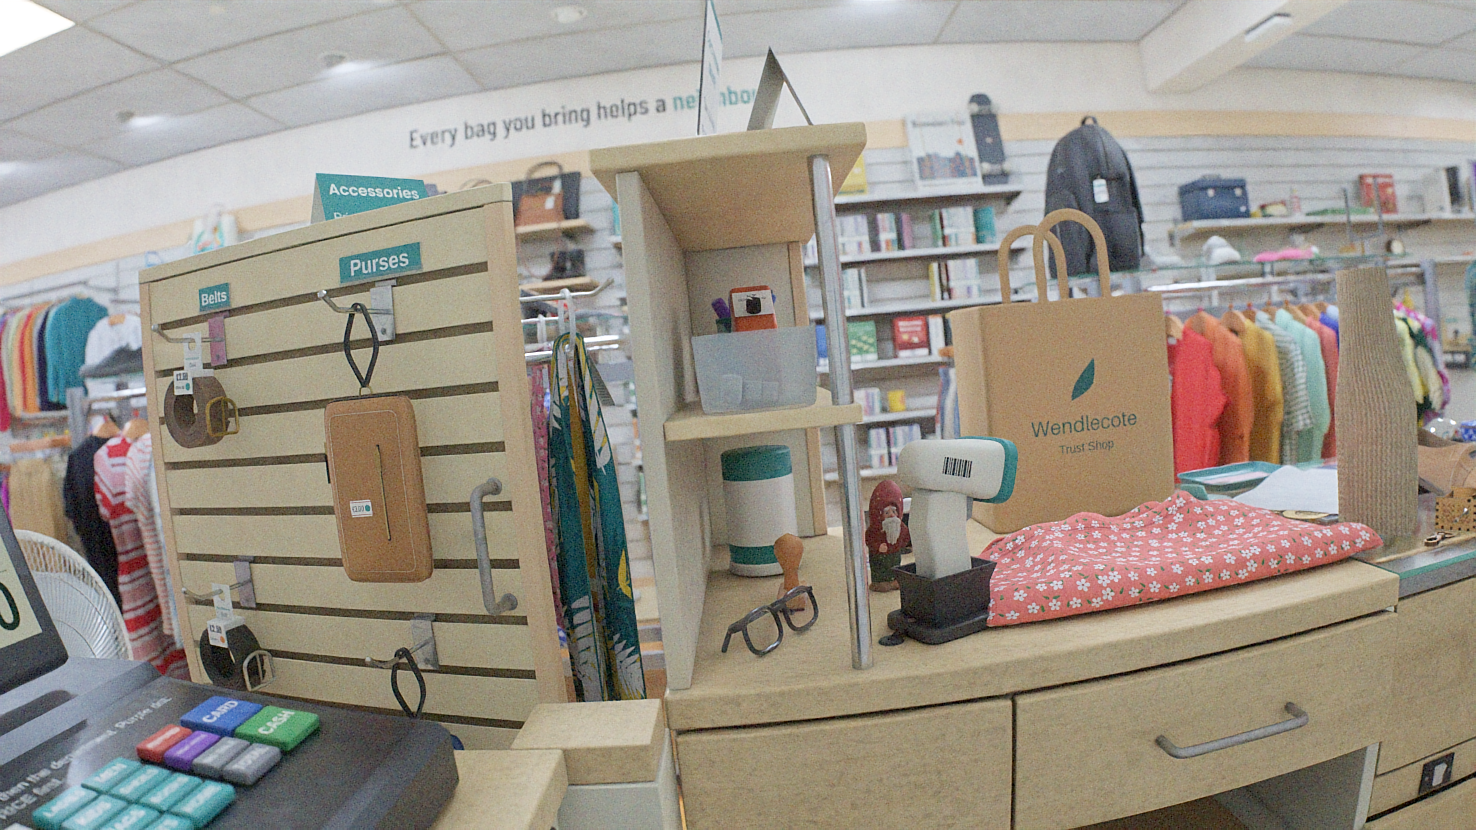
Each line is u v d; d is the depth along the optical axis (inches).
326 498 31.40
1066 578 28.24
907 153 163.22
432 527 30.18
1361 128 158.38
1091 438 41.36
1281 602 24.83
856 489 25.75
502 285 28.90
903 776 24.93
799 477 46.44
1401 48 138.73
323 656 32.42
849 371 25.74
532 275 154.11
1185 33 141.00
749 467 38.66
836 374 25.67
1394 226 159.21
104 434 82.69
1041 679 24.93
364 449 28.34
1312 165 160.20
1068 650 24.91
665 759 23.75
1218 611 25.41
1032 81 162.49
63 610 33.67
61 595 35.61
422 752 17.98
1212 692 24.42
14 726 14.44
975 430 43.95
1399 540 79.82
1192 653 24.73
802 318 46.07
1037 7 143.08
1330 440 76.76
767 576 38.92
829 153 25.51
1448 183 152.20
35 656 16.33
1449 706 24.83
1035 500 41.44
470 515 29.74
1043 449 41.37
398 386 30.24
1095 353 41.25
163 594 77.52
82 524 75.33
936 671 25.07
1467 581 24.69
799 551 33.58
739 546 39.20
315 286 31.05
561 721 23.90
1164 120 160.47
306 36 123.35
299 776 15.77
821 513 46.34
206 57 121.83
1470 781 24.55
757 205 33.71
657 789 21.89
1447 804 24.16
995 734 24.80
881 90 163.71
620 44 150.66
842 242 156.86
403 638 30.84
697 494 38.22
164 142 158.18
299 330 31.34
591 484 34.18
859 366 156.87
